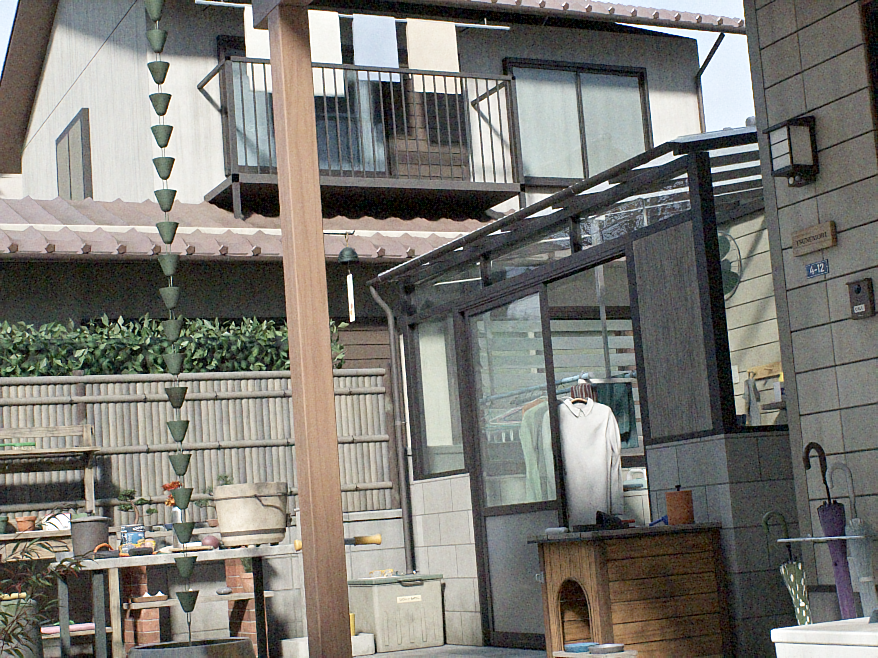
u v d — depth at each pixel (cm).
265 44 1364.8
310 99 489.9
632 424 880.2
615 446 869.1
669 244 720.5
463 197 1431.1
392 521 986.0
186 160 1375.9
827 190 534.8
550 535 677.7
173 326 477.6
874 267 516.2
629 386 882.8
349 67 1366.4
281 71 487.8
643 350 741.1
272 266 1245.8
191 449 937.2
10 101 1825.9
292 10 491.9
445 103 1491.9
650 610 656.7
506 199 1454.4
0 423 890.2
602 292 872.0
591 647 622.7
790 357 553.2
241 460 950.9
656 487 732.4
